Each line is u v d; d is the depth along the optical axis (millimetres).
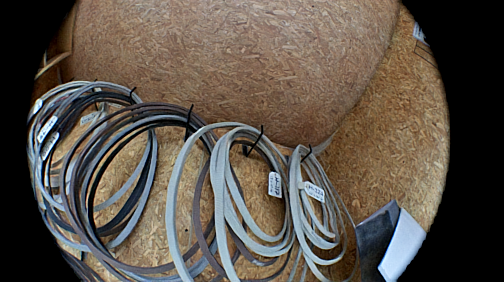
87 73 295
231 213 172
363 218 298
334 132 602
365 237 132
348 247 289
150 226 224
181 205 301
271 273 225
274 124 579
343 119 553
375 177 316
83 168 100
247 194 402
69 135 204
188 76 419
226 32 323
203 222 291
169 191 128
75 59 203
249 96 485
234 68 410
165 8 234
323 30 289
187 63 386
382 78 310
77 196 68
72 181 65
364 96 427
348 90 440
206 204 331
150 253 175
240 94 479
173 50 346
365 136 409
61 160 109
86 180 97
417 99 132
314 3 223
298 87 454
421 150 118
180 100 483
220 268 134
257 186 438
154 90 441
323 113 534
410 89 162
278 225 351
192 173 383
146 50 326
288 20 286
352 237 300
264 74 425
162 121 354
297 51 359
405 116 205
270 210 385
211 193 361
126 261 124
